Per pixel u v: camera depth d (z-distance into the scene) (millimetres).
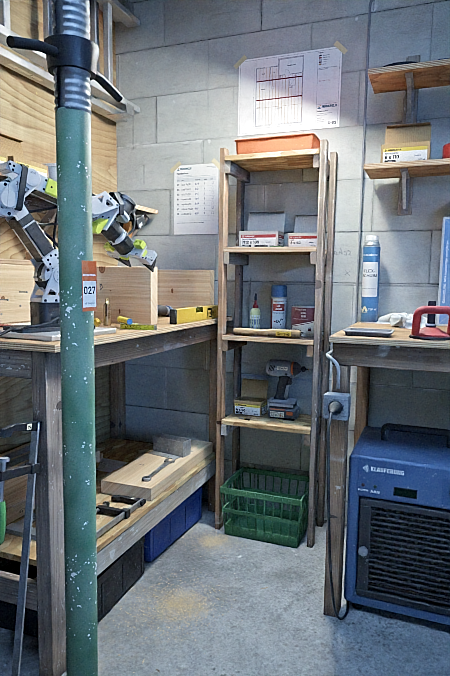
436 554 1537
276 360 2146
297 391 2237
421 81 1857
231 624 1578
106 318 1724
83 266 938
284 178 2166
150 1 2300
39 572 1317
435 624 1594
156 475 1901
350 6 2011
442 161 1744
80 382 962
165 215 2377
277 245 2077
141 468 1969
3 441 1881
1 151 1741
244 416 2177
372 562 1663
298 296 2194
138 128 2382
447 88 1919
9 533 1548
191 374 2410
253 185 2216
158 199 2381
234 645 1488
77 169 920
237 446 2321
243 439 2349
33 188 1346
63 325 953
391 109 1994
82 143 920
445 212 1962
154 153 2366
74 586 1004
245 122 2201
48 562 1303
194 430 2433
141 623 1577
